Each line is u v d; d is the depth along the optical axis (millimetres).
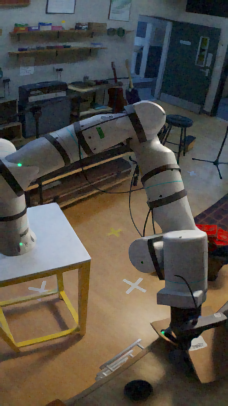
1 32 2698
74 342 1484
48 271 895
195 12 4084
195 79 4828
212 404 534
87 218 2424
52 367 1321
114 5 3401
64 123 3873
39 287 1798
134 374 625
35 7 2724
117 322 1633
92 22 3260
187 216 738
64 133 679
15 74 3290
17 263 894
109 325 1610
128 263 2054
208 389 579
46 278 1868
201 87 4834
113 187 2837
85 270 985
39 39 3137
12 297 1699
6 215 807
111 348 1472
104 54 4026
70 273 1928
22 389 1165
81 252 967
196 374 566
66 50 3539
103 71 4260
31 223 1060
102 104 4492
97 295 1796
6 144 738
